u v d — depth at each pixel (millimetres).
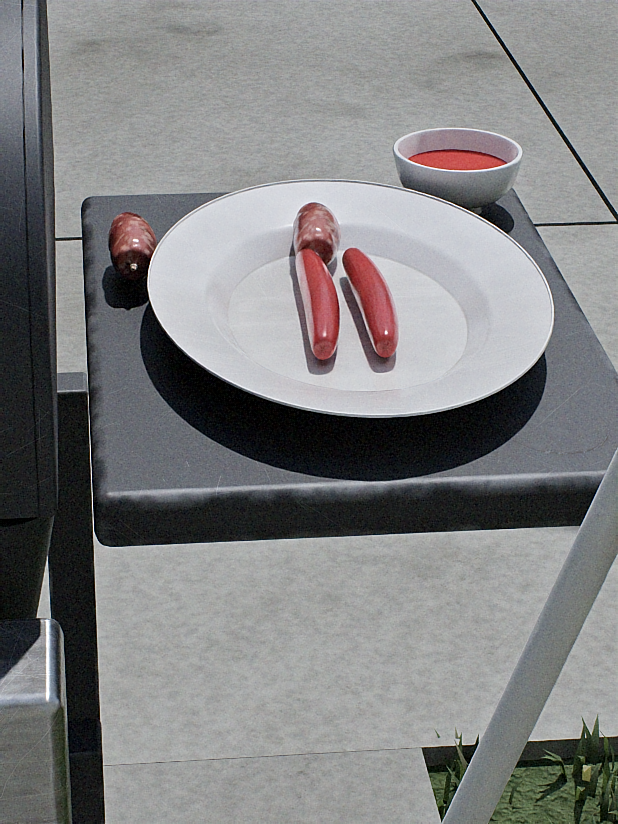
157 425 1033
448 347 1105
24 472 923
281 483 982
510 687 641
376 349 1080
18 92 937
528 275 1146
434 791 2196
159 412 1046
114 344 1117
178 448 1011
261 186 1256
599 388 1077
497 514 994
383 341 1077
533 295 1123
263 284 1177
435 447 1016
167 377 1082
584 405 1060
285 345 1105
